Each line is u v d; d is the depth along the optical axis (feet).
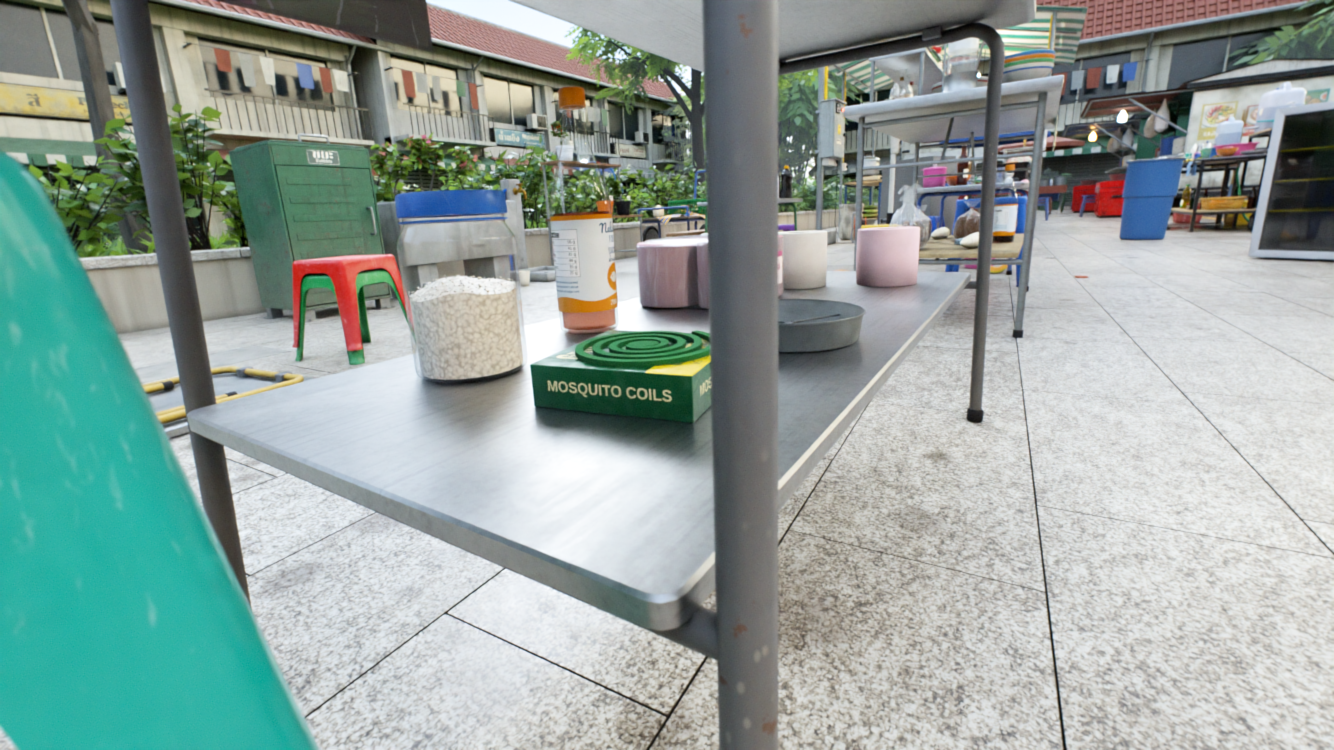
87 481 0.383
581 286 2.200
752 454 0.609
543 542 0.812
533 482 1.002
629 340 1.534
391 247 11.268
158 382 5.313
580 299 2.213
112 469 0.394
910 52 6.570
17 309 0.358
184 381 1.560
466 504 0.935
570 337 2.228
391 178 11.687
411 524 0.963
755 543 0.629
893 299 2.720
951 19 3.117
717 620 0.685
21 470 0.357
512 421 1.316
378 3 2.077
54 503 0.369
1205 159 18.310
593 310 2.226
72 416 0.378
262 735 0.467
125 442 0.402
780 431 1.174
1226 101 28.851
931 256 6.161
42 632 0.363
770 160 0.563
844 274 3.821
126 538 0.399
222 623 0.448
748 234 0.566
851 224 24.028
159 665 0.412
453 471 1.064
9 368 0.355
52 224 0.384
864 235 3.168
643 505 0.902
